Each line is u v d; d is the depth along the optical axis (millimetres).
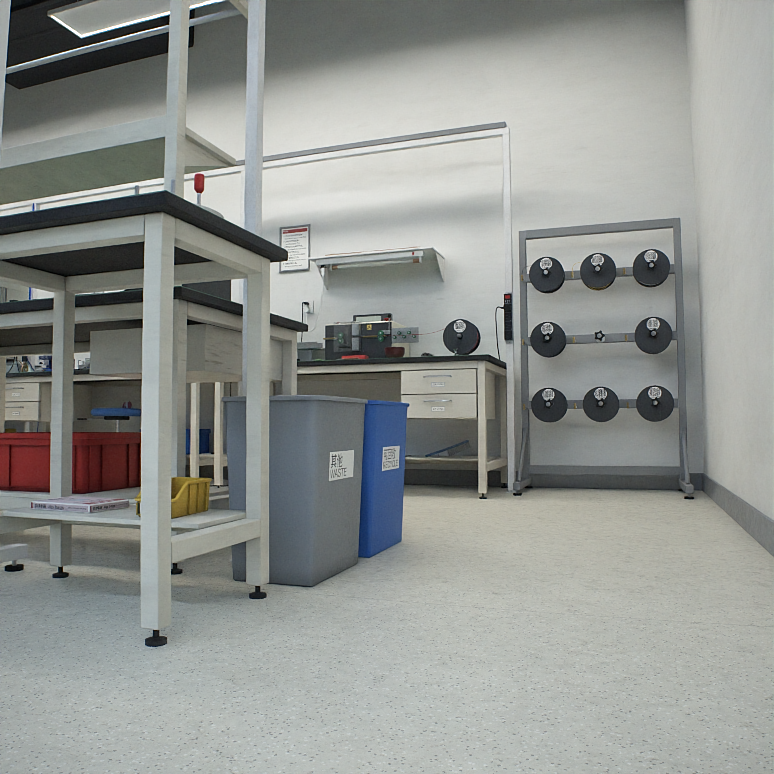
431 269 4515
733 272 2661
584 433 4153
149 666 1096
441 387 3697
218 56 5141
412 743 830
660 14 4110
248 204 2044
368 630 1301
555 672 1068
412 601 1516
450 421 4427
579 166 4233
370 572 1819
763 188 2021
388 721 894
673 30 4082
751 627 1277
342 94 4785
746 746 798
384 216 4639
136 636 1254
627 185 4135
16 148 2050
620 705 934
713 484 3363
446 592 1596
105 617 1376
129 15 4277
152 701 954
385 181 4649
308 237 4804
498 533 2457
